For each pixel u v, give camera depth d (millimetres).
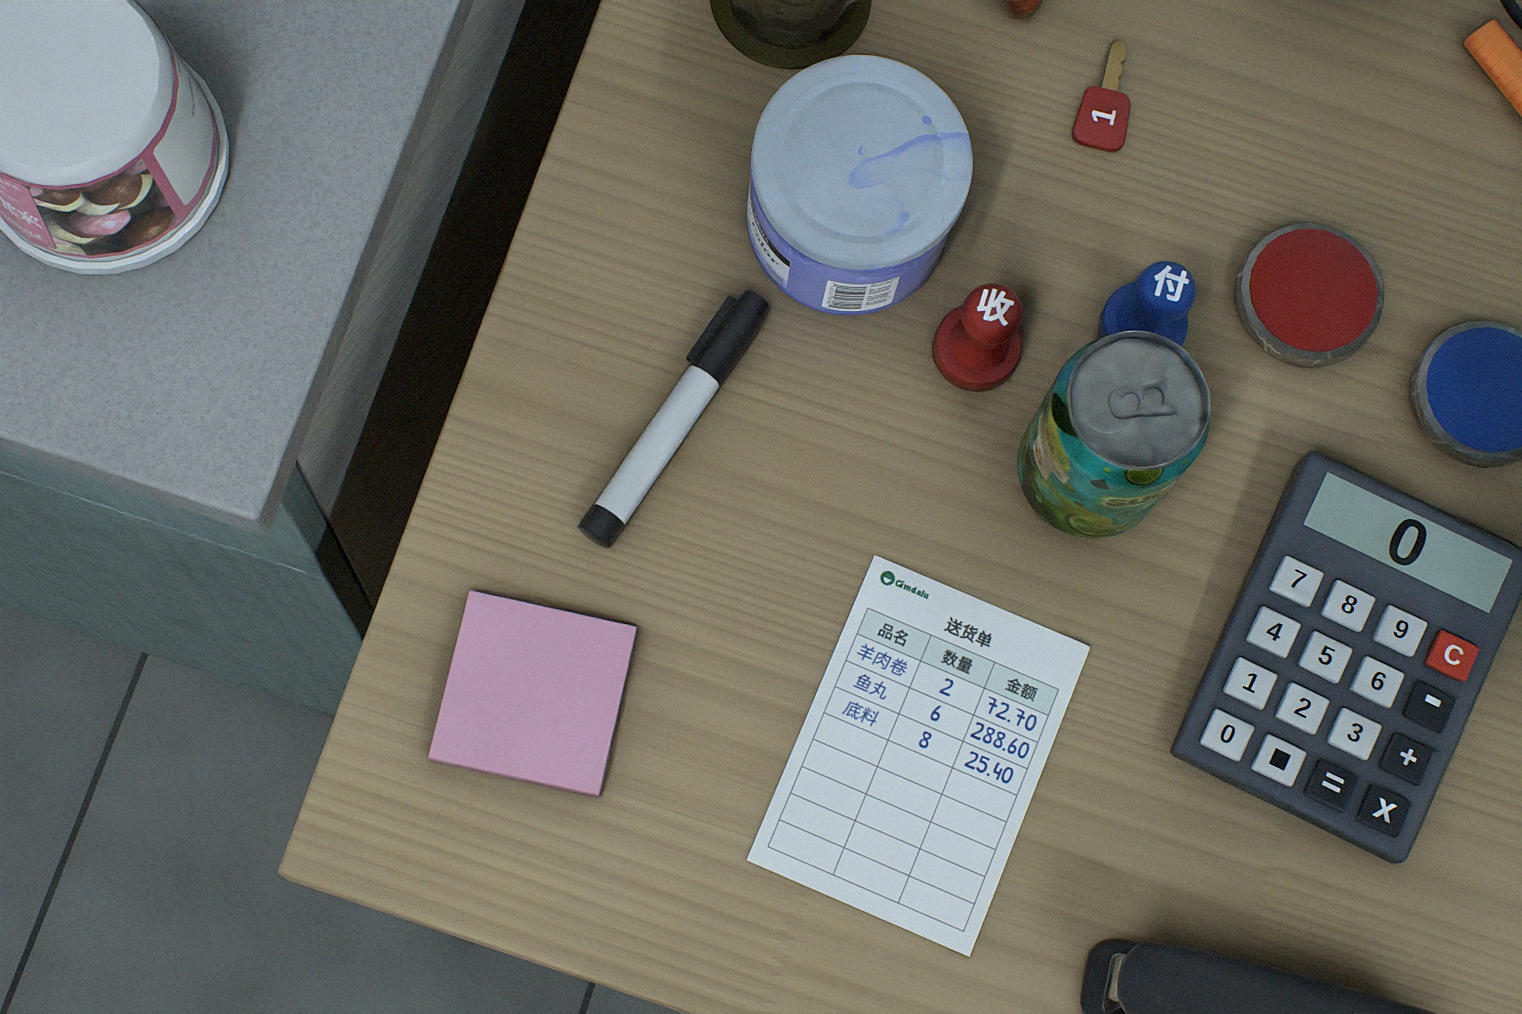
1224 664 1048
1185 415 980
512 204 1343
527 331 1090
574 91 1120
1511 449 1084
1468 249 1122
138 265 978
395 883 1026
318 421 1035
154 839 1765
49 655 1794
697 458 1079
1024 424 1090
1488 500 1092
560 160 1111
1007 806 1046
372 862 1028
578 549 1066
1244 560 1079
